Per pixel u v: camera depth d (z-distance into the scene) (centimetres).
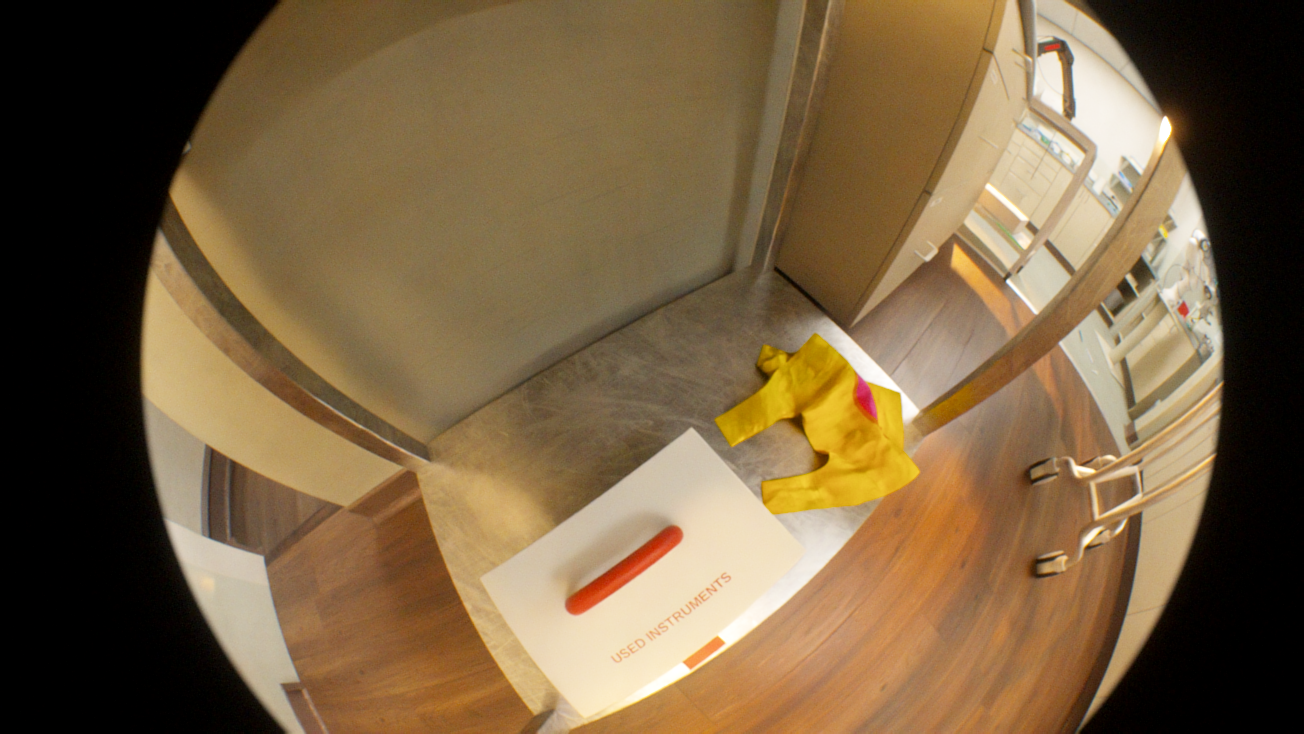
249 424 13.6
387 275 23.7
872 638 38.2
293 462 22.5
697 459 30.7
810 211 55.7
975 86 17.6
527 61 17.9
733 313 52.3
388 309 26.1
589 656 19.7
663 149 35.2
